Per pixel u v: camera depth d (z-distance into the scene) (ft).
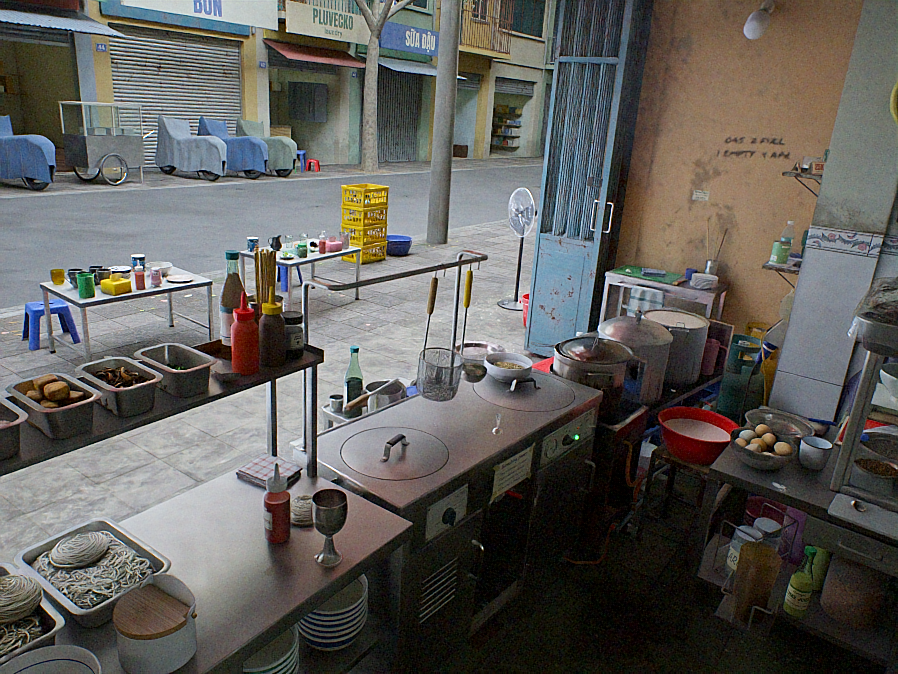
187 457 10.531
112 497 9.403
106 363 4.451
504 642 7.304
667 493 9.568
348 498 5.427
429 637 6.218
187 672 3.710
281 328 5.006
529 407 7.319
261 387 13.227
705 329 10.093
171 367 4.736
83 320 12.798
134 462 10.290
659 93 13.572
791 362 10.261
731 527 9.675
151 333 15.698
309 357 5.315
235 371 4.886
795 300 10.039
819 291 9.824
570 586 8.242
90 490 9.514
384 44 55.466
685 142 13.487
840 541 6.176
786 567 7.305
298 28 48.139
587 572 8.514
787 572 7.359
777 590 7.062
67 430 3.844
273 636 4.124
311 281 5.552
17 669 3.444
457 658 7.050
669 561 8.850
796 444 7.183
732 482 6.736
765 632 6.463
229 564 4.578
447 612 6.360
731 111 12.869
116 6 40.377
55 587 4.095
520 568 7.510
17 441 3.643
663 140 13.730
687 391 10.127
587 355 8.371
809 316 9.975
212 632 3.995
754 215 13.037
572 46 14.203
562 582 8.303
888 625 6.667
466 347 9.089
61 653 3.535
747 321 13.550
